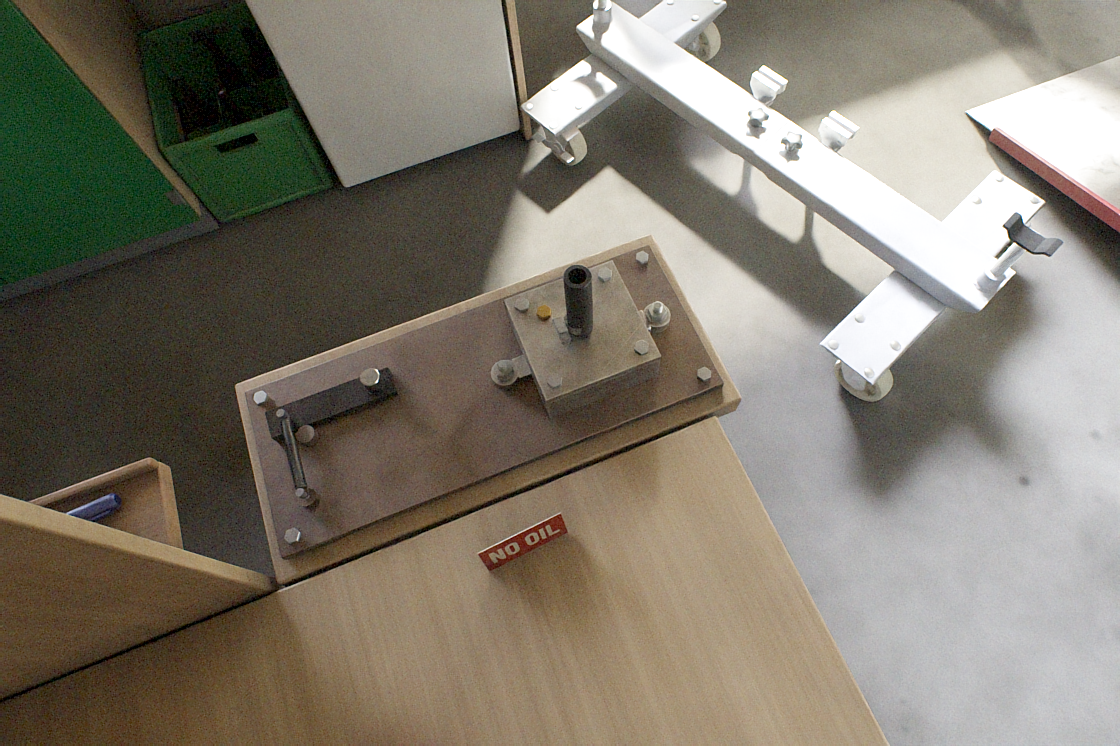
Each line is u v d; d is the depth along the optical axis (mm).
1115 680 1243
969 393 1476
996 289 1345
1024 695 1240
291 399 544
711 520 499
